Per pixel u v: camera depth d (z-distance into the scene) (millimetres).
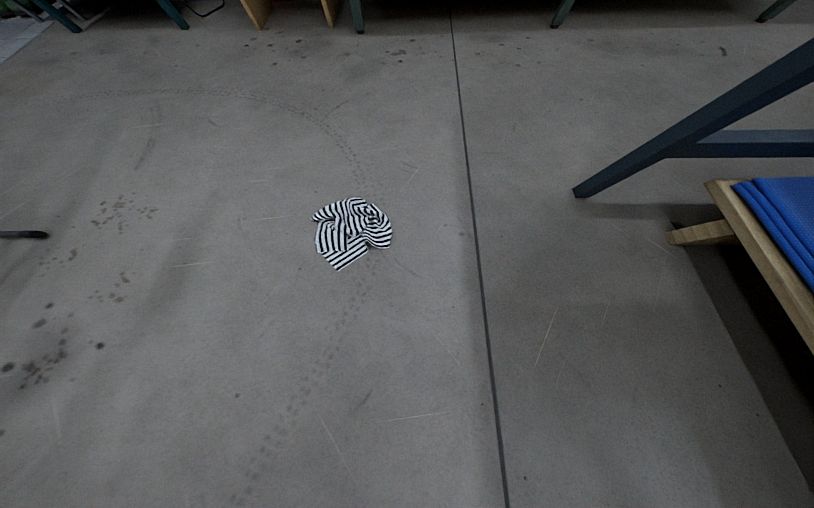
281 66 767
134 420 367
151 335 421
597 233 477
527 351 390
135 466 343
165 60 806
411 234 490
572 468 327
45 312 445
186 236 506
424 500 318
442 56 762
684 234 436
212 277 464
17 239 517
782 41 736
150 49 840
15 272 483
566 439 340
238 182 565
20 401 383
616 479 320
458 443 342
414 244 480
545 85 682
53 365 405
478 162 567
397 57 768
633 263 448
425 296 434
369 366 388
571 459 331
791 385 359
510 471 327
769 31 761
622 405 355
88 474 341
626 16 829
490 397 365
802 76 221
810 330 293
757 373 367
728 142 320
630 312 411
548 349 391
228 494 327
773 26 773
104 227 522
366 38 824
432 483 325
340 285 449
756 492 311
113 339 420
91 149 630
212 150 614
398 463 335
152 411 372
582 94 660
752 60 700
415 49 784
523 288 435
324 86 714
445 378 378
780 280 317
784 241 327
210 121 663
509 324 409
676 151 341
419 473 330
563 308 417
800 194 346
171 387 385
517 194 524
